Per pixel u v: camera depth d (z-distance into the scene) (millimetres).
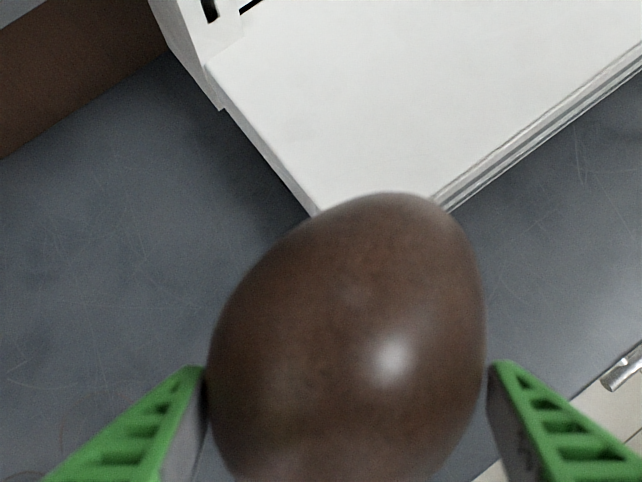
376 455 122
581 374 388
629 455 111
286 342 124
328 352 121
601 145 422
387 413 121
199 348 397
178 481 123
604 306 397
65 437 386
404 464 125
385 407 120
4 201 423
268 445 123
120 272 409
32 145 432
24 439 386
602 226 409
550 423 124
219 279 407
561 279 402
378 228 137
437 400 125
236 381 128
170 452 118
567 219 411
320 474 122
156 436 122
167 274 408
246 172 424
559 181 417
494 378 141
